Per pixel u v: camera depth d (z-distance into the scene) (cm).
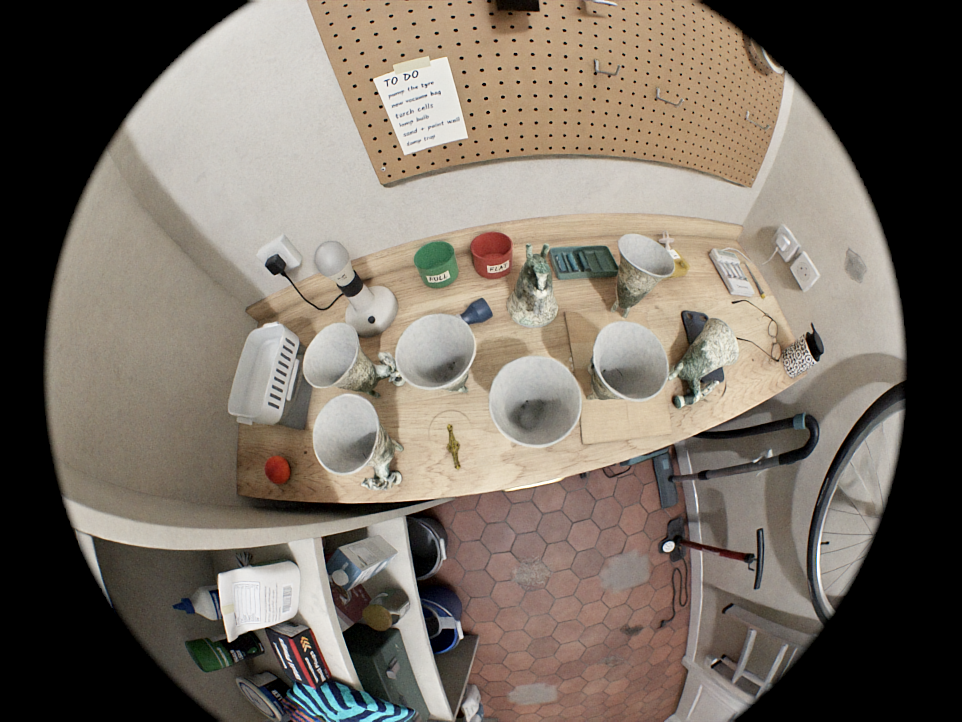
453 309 51.1
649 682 52.9
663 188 41.6
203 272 39.1
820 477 22.8
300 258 47.5
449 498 109.6
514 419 35.3
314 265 51.9
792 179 17.3
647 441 36.9
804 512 25.9
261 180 28.9
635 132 28.7
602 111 26.0
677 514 98.7
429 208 45.9
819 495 19.1
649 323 44.5
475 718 51.9
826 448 22.5
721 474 67.1
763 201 32.8
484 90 23.9
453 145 32.6
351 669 19.8
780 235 29.9
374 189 39.3
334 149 29.6
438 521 116.7
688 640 60.9
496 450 40.1
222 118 13.6
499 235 50.0
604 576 94.2
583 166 39.1
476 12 10.8
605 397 33.1
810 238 20.6
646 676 56.7
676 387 39.2
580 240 54.5
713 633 45.5
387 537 57.7
